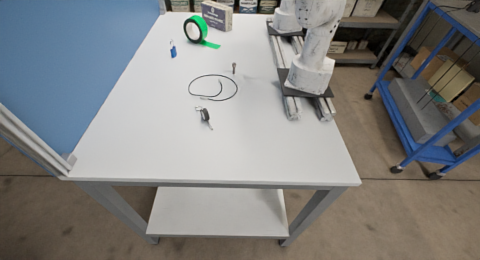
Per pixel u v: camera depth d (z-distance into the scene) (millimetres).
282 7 966
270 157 583
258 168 558
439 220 1284
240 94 765
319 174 550
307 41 623
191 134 632
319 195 667
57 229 1199
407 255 1153
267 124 667
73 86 579
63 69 543
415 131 1411
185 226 998
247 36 1084
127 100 728
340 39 2590
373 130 1776
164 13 1250
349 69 2408
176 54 935
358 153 1610
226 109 710
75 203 1301
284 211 1057
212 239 1183
